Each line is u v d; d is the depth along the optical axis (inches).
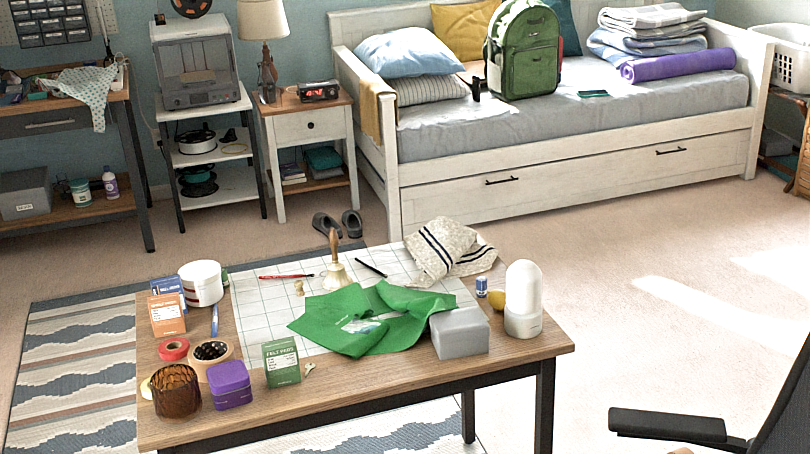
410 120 148.26
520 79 150.96
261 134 168.60
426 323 72.37
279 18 154.31
